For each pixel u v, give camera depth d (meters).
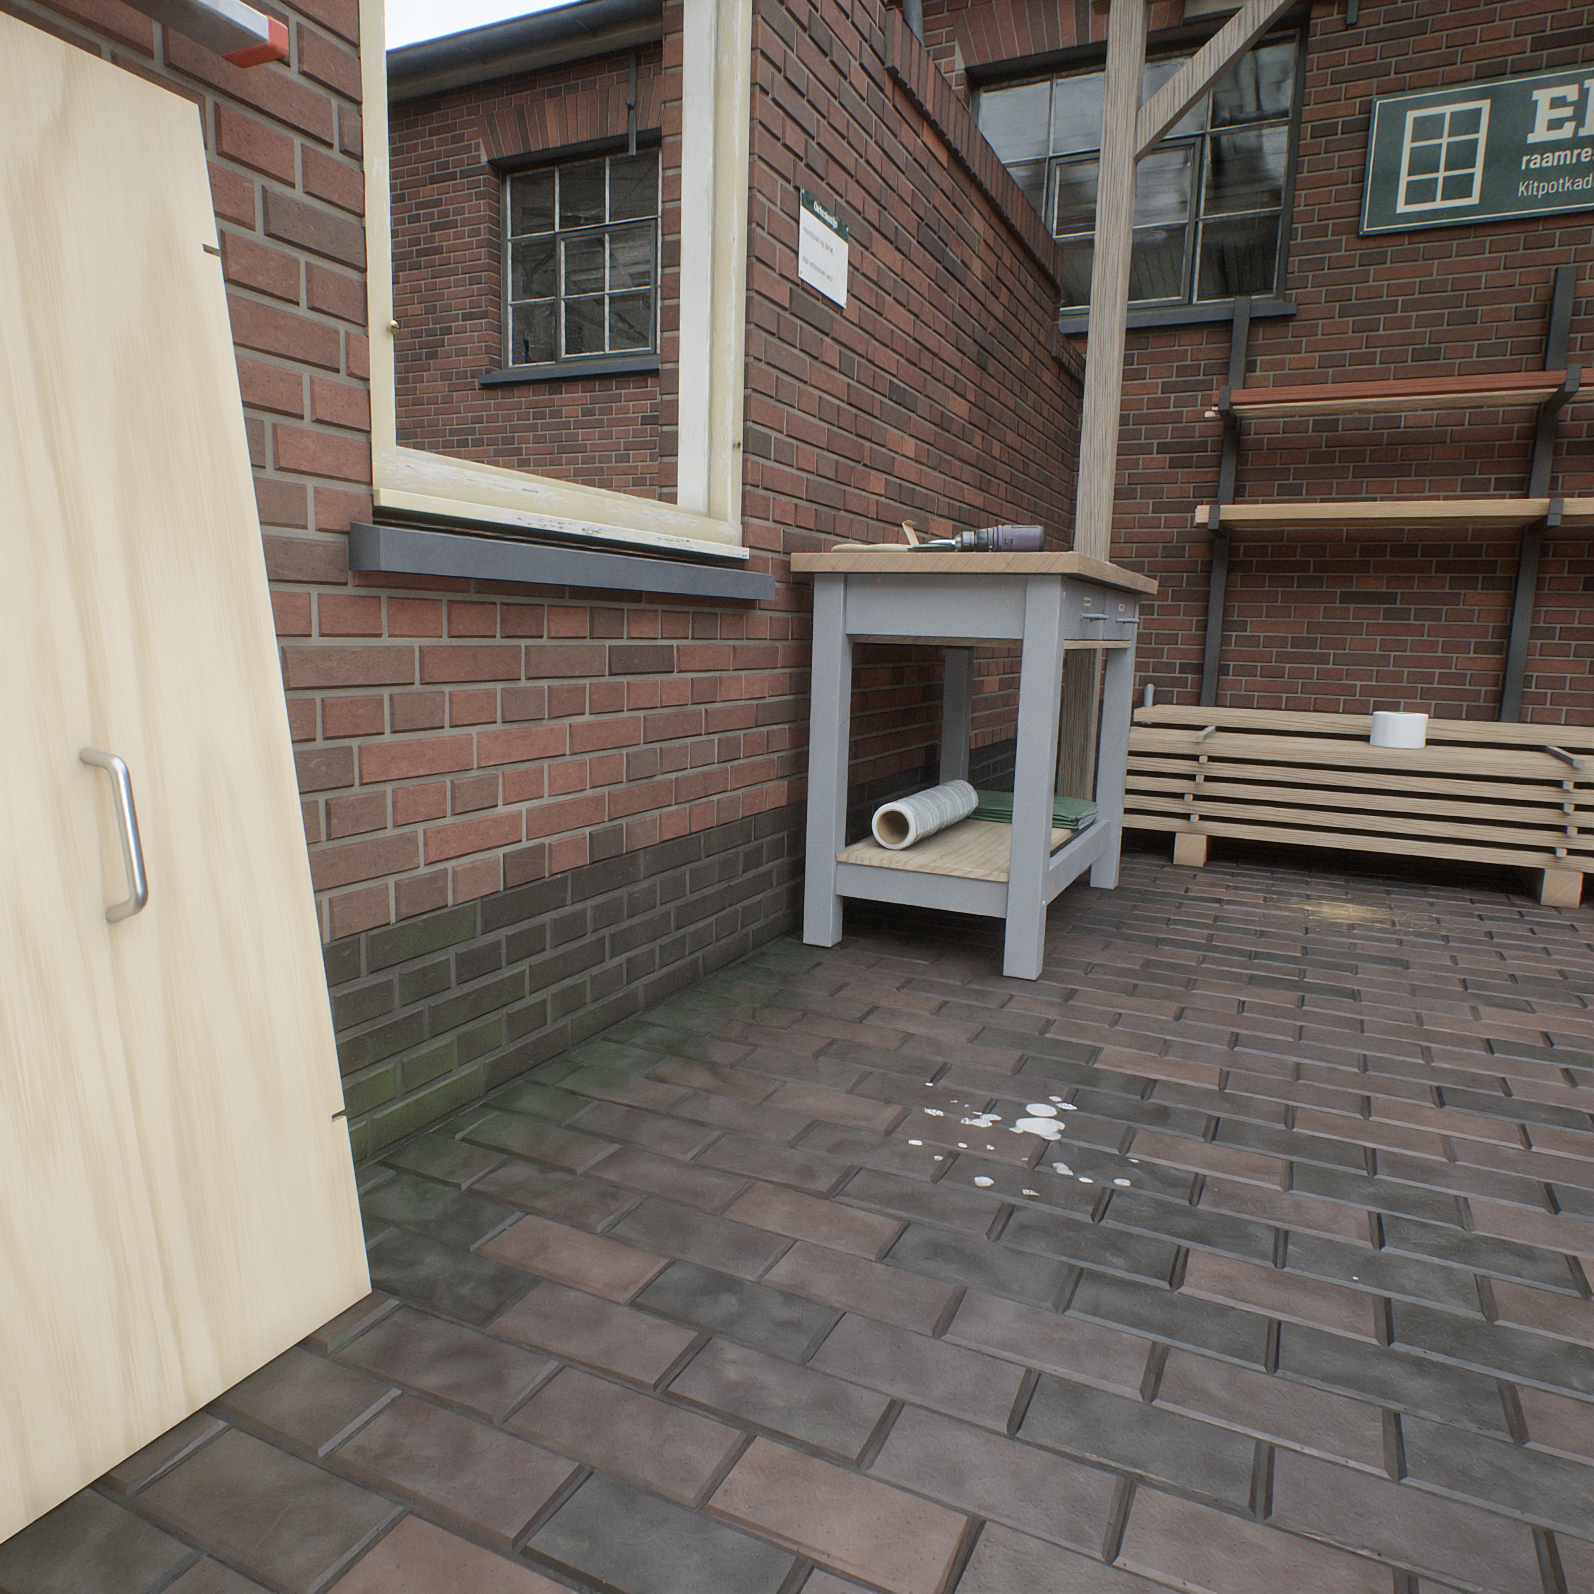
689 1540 0.886
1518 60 4.091
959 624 2.333
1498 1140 1.652
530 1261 1.267
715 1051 1.906
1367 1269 1.300
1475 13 4.129
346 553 1.357
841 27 2.453
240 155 1.183
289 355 1.262
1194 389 4.704
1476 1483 0.972
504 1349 1.115
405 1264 1.254
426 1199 1.398
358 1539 0.881
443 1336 1.133
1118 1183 1.485
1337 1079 1.863
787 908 2.631
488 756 1.628
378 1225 1.330
